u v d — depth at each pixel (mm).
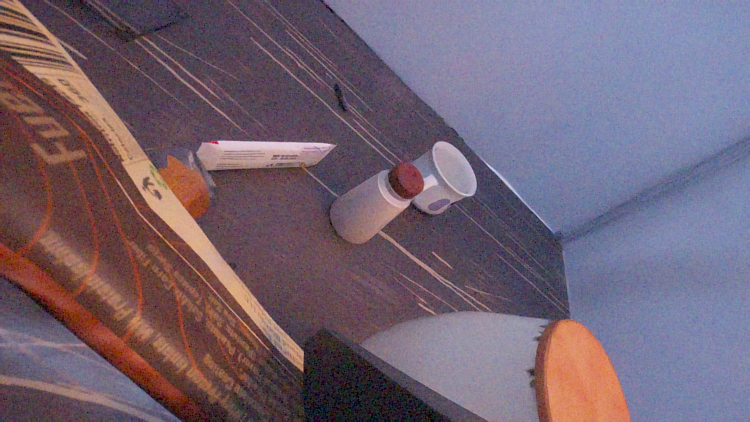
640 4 560
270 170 375
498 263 635
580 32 607
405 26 638
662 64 619
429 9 613
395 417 65
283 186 379
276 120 414
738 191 647
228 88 380
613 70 637
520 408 134
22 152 51
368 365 78
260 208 345
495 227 692
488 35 627
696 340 543
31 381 181
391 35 652
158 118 303
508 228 731
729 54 588
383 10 627
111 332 55
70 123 63
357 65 607
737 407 444
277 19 503
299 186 395
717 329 530
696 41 583
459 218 612
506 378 145
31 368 183
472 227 629
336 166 455
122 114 279
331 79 533
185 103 331
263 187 359
